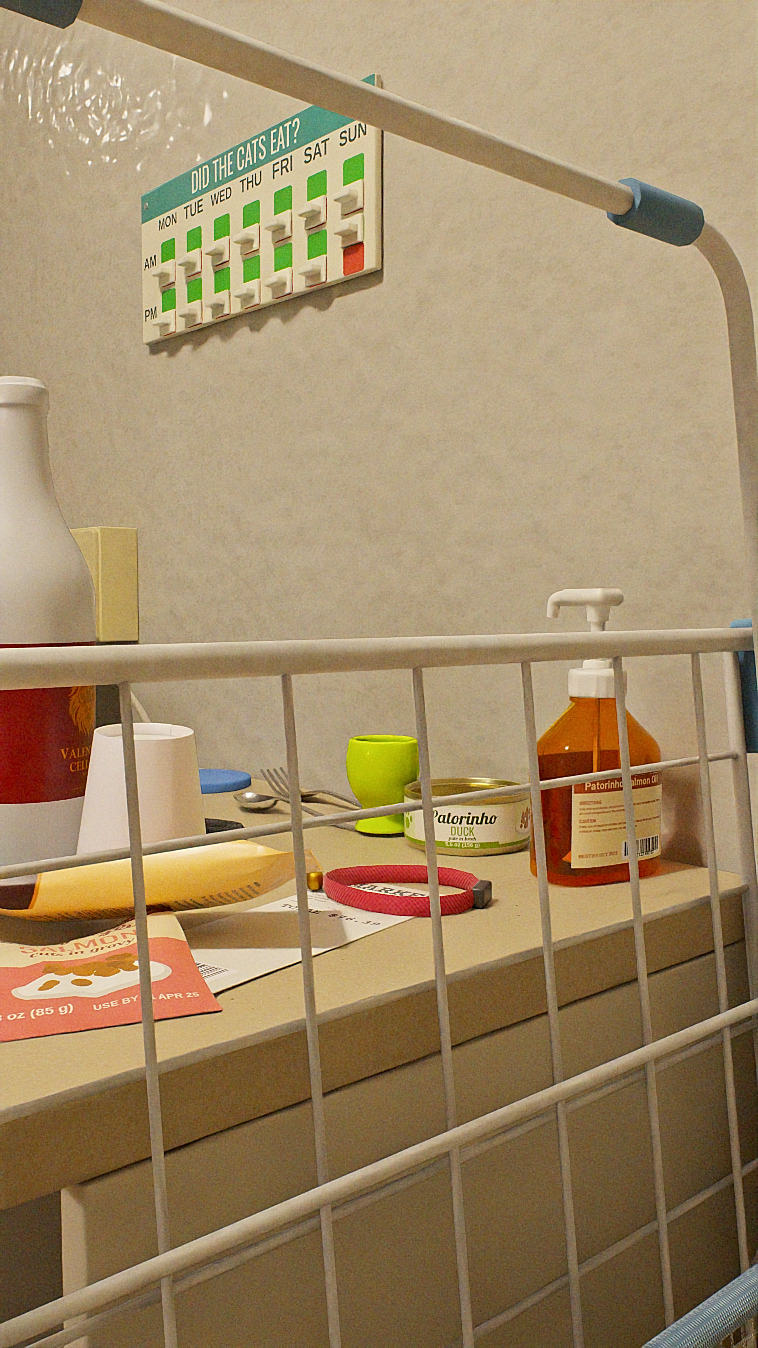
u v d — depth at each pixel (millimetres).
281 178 985
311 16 961
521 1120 526
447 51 846
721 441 690
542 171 512
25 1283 644
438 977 468
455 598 864
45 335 1353
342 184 925
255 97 1024
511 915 588
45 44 1321
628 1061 515
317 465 981
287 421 1010
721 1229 648
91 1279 382
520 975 521
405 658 461
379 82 895
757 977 637
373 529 930
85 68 1253
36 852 633
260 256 1012
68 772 641
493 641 496
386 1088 468
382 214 906
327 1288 421
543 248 786
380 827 780
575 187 529
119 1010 440
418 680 470
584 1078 495
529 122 791
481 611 845
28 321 1385
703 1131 631
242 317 1054
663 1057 601
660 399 721
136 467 1208
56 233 1321
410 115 458
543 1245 542
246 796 899
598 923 573
